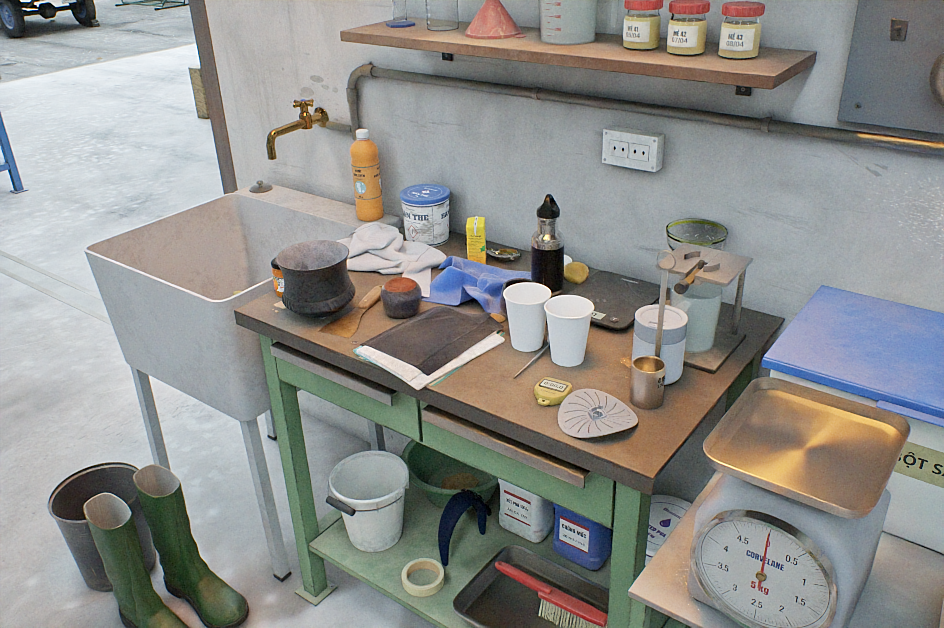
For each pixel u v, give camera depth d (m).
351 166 2.115
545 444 1.344
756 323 1.635
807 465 1.062
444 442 1.549
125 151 5.825
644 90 1.641
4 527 2.425
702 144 1.613
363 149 2.069
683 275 1.465
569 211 1.868
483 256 1.899
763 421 1.149
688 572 1.180
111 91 7.551
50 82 7.994
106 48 9.576
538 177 1.882
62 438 2.808
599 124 1.733
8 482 2.609
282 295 1.716
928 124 1.343
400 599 1.890
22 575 2.252
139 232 2.187
